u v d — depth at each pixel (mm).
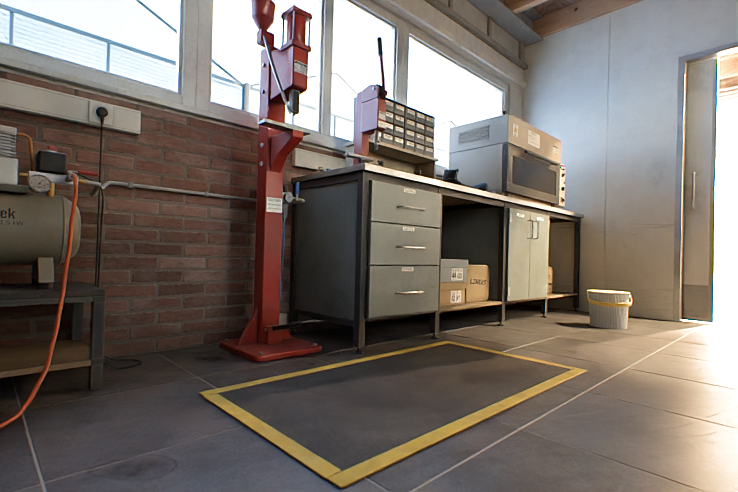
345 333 2457
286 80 1883
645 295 3496
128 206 1816
